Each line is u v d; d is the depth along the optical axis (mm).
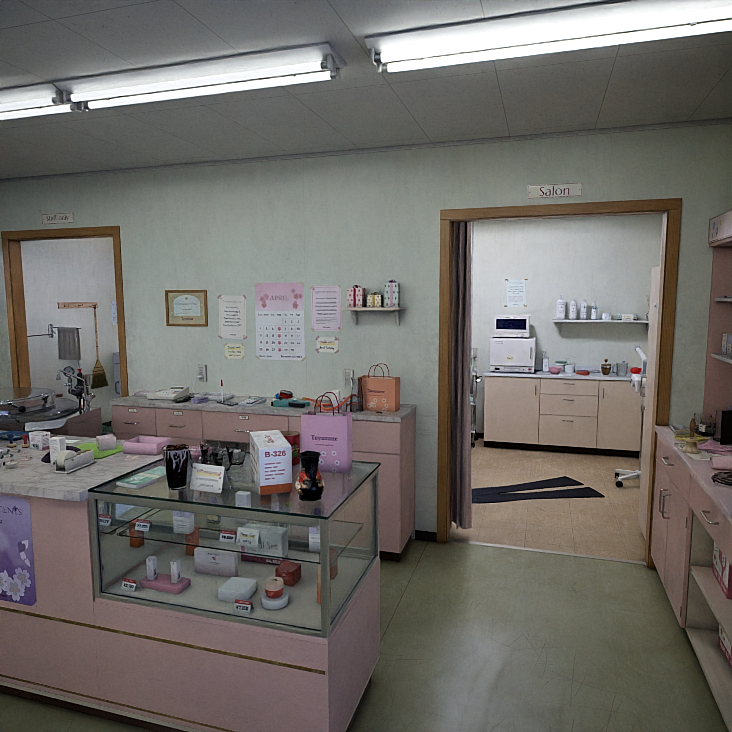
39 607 2168
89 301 6845
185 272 4102
